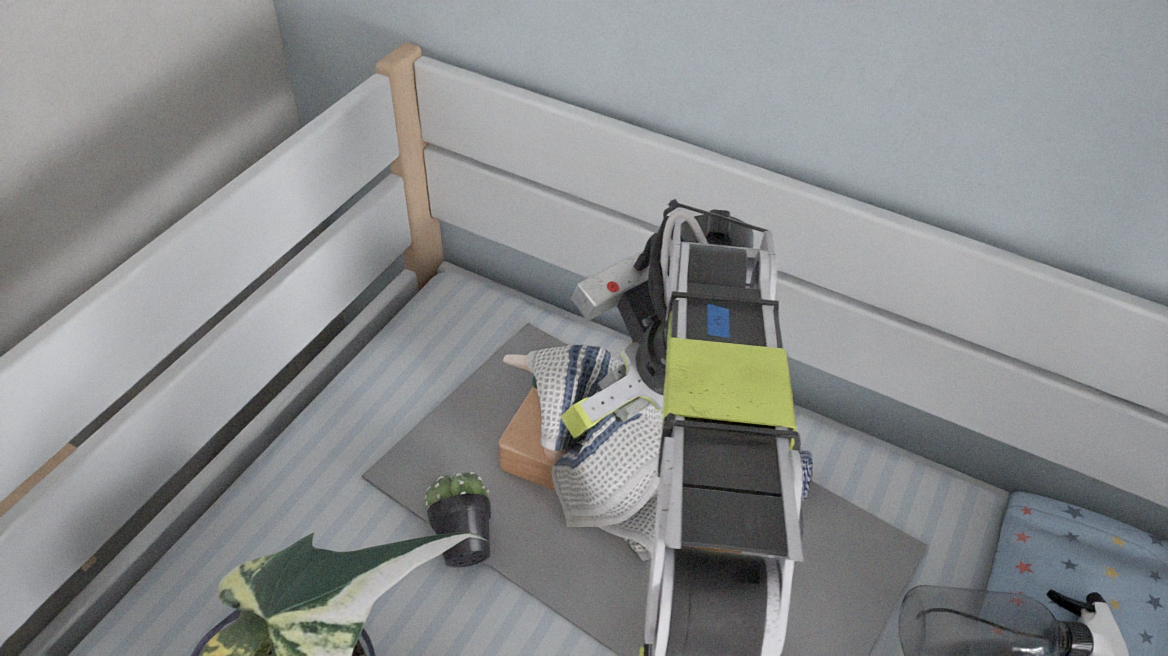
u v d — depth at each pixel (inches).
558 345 44.76
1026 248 35.36
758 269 25.54
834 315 39.73
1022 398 37.72
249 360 39.74
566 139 40.61
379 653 34.14
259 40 46.64
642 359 29.72
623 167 40.08
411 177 45.70
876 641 35.14
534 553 37.06
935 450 44.50
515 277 51.37
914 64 32.86
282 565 26.41
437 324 45.62
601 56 39.14
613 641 34.66
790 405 20.12
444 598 35.75
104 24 38.38
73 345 30.90
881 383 40.93
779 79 35.83
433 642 34.52
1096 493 41.38
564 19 38.82
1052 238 34.57
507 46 41.20
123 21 39.15
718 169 37.72
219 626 29.47
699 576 18.35
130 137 41.76
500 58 41.84
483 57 42.27
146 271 32.64
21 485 33.03
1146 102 29.86
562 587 36.09
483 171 44.53
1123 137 30.94
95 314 31.27
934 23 31.59
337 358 45.92
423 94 43.03
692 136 39.55
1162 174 31.08
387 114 42.09
